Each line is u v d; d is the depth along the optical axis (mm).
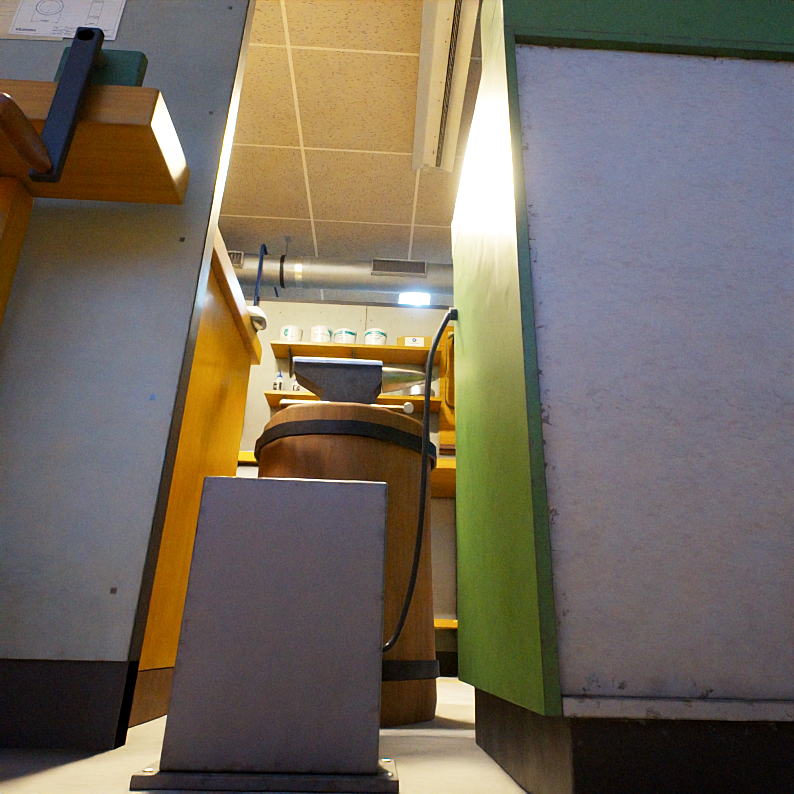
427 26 2458
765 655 506
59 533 840
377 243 3944
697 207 690
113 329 966
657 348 615
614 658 499
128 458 886
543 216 674
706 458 571
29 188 955
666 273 652
